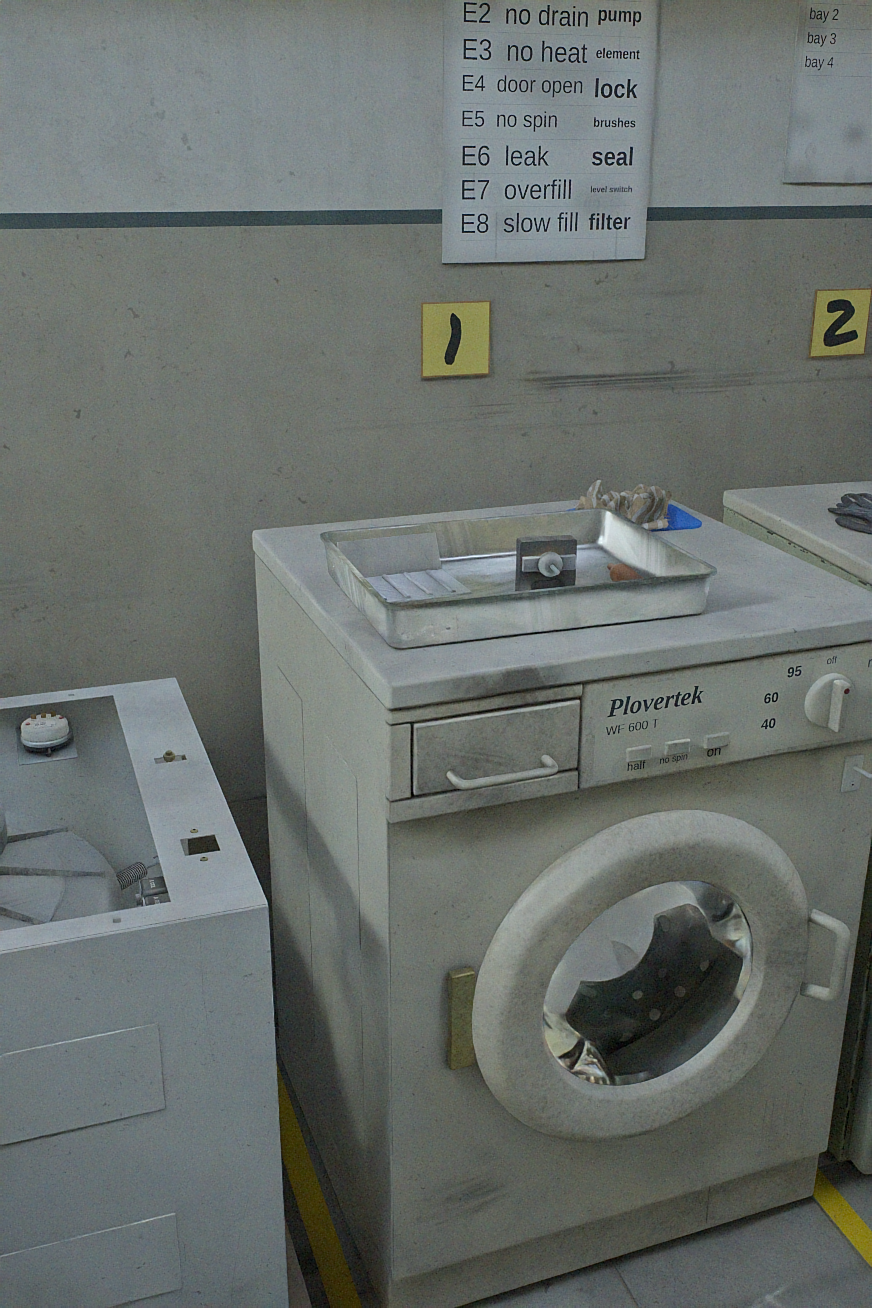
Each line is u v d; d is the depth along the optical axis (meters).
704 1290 1.583
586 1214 1.541
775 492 1.882
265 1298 1.364
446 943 1.326
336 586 1.447
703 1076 1.475
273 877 1.833
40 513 1.656
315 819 1.536
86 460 1.652
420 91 1.630
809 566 1.525
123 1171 1.247
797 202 1.856
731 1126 1.579
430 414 1.783
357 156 1.632
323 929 1.570
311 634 1.439
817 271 1.905
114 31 1.494
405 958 1.314
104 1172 1.241
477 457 1.829
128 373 1.632
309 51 1.571
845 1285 1.590
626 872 1.326
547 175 1.717
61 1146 1.214
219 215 1.602
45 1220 1.237
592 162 1.731
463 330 1.753
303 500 1.766
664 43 1.712
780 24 1.755
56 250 1.554
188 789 1.416
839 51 1.792
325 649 1.388
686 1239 1.657
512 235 1.729
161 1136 1.248
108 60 1.502
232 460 1.714
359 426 1.756
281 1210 1.330
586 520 1.572
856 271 1.927
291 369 1.698
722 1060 1.477
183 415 1.672
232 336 1.658
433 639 1.265
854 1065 1.696
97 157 1.534
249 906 1.196
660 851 1.331
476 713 1.235
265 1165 1.302
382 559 1.467
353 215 1.656
